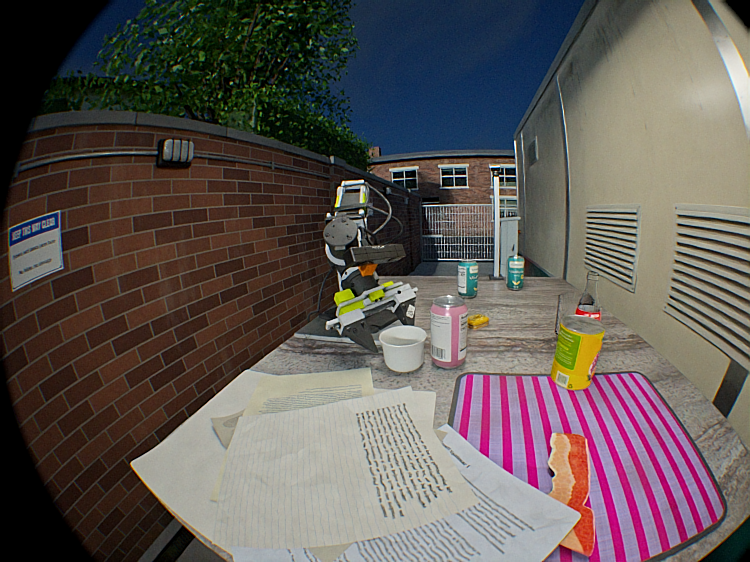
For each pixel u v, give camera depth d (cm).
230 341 118.8
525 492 18.7
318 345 55.2
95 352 39.6
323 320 66.8
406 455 26.3
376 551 14.6
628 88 47.6
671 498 11.2
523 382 38.6
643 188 56.5
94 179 33.7
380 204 364.9
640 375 33.6
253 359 136.3
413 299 51.1
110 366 46.1
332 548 14.4
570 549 11.8
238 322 125.8
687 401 23.6
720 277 28.1
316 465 24.2
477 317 62.7
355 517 18.0
